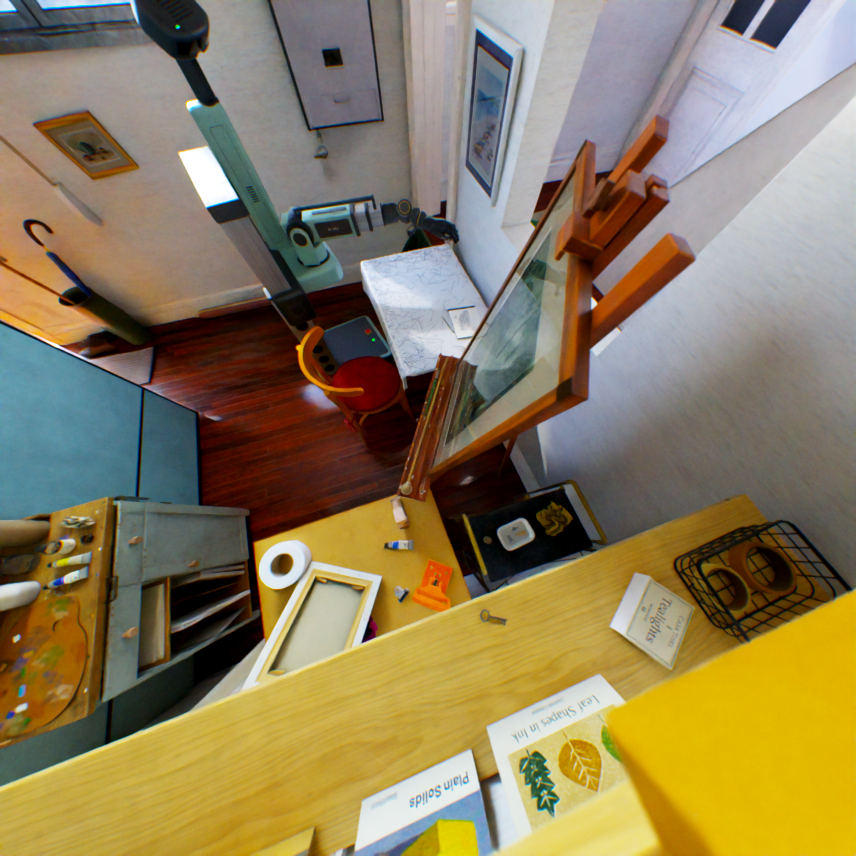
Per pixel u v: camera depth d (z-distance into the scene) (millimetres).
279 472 1771
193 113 834
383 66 1402
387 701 415
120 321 1966
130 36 1112
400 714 409
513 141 886
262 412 1941
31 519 876
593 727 359
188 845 356
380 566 913
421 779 376
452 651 440
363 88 1381
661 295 617
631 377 761
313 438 1868
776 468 525
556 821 93
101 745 953
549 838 89
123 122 1307
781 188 409
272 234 1198
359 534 951
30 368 1076
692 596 475
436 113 1507
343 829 363
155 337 2197
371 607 817
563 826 91
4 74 1110
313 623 787
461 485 1751
